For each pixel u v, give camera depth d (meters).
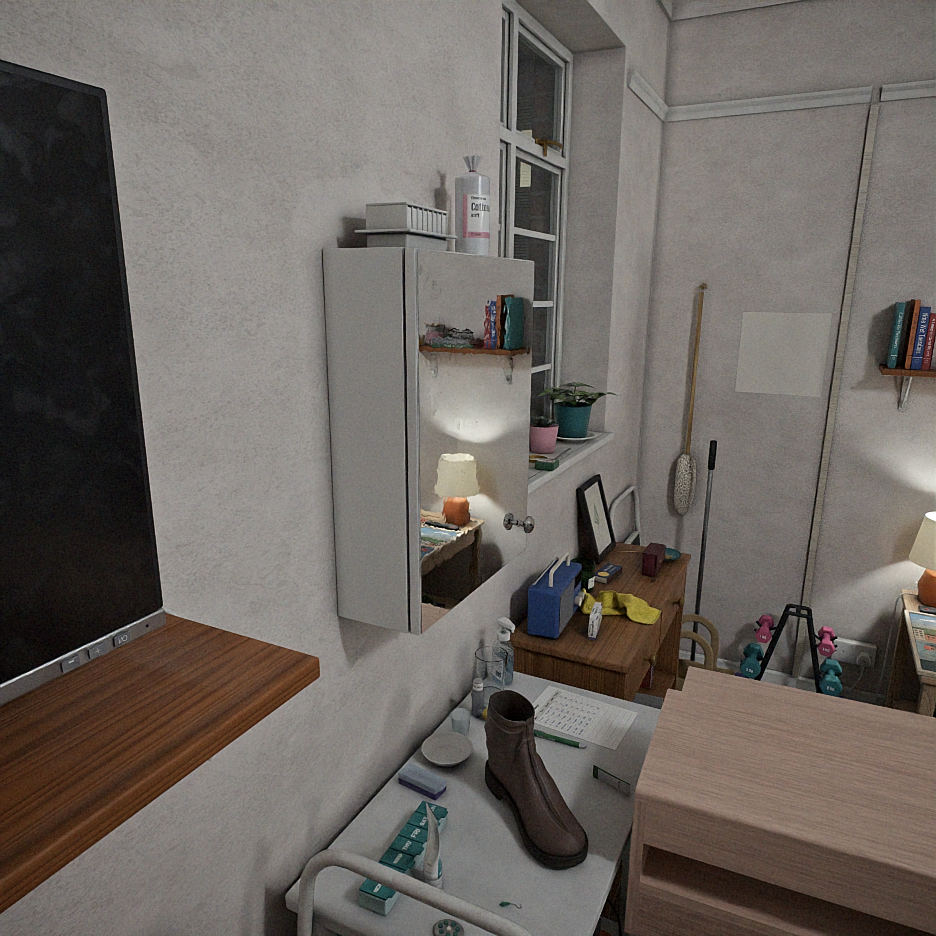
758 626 2.869
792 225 2.498
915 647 2.102
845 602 2.699
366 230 0.978
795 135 2.433
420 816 1.165
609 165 2.206
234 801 0.957
